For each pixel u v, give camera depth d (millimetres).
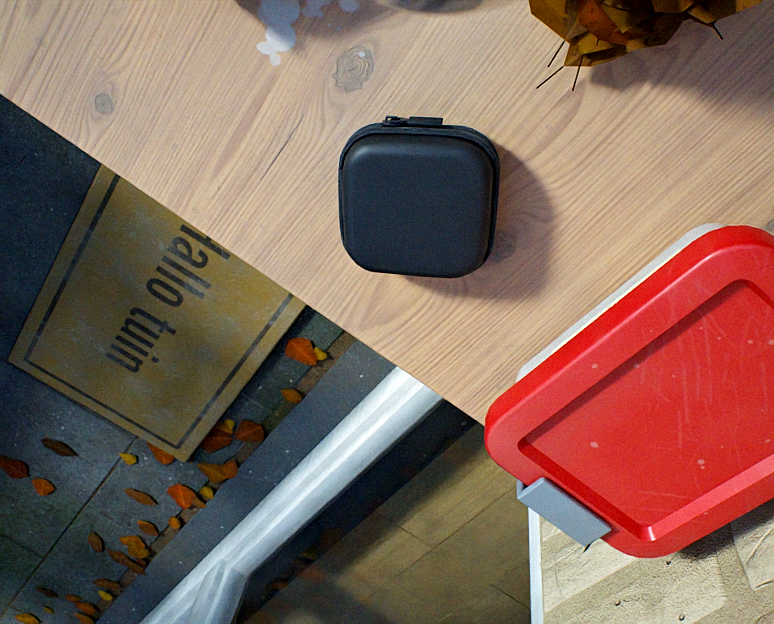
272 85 370
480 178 345
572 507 397
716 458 379
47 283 1532
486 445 393
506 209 385
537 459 393
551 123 358
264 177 397
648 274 371
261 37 358
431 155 343
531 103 354
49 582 2125
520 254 397
